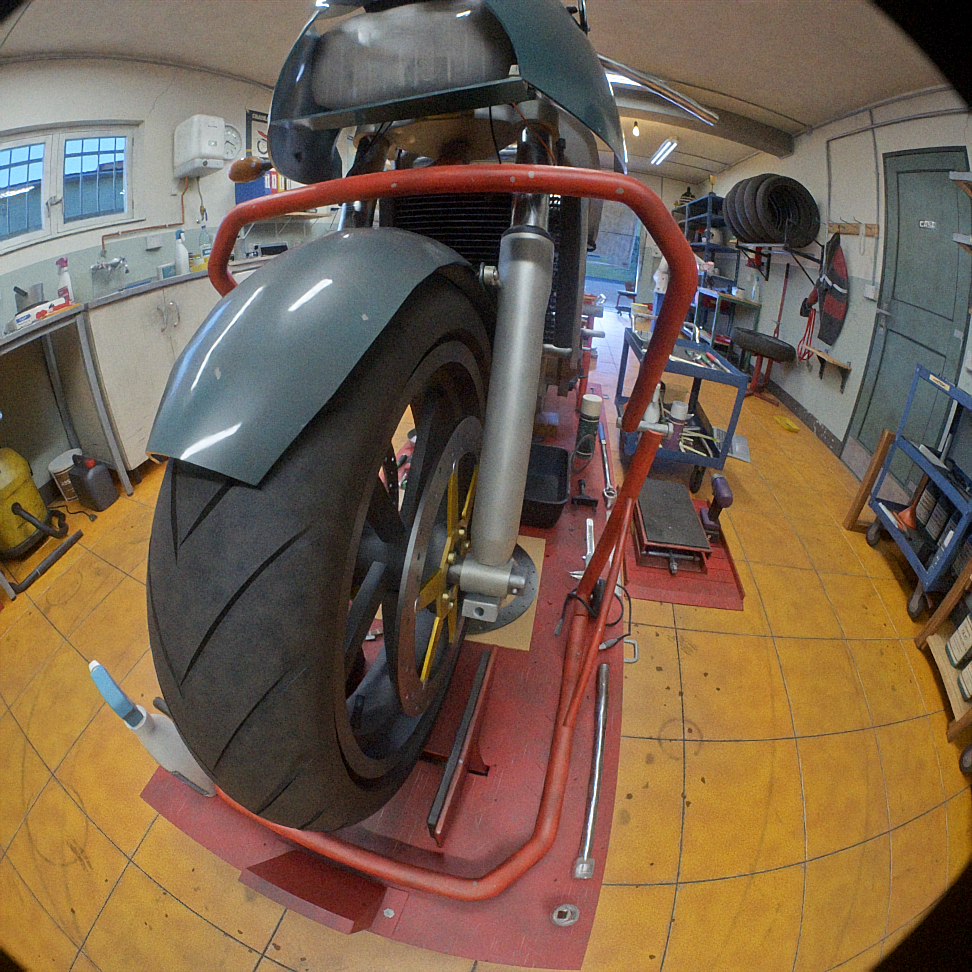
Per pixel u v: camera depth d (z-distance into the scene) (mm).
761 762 572
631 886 422
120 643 846
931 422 923
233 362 150
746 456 1758
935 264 666
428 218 551
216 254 361
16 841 238
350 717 405
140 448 1501
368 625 359
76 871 280
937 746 322
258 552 159
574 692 548
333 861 375
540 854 366
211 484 161
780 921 226
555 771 477
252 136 2037
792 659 783
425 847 405
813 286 1974
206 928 307
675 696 772
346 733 241
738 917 284
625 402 1867
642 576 1100
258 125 2033
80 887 251
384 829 426
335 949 335
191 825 375
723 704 727
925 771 294
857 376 1575
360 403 196
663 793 578
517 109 306
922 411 996
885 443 978
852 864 239
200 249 1991
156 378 1518
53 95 537
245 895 396
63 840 327
